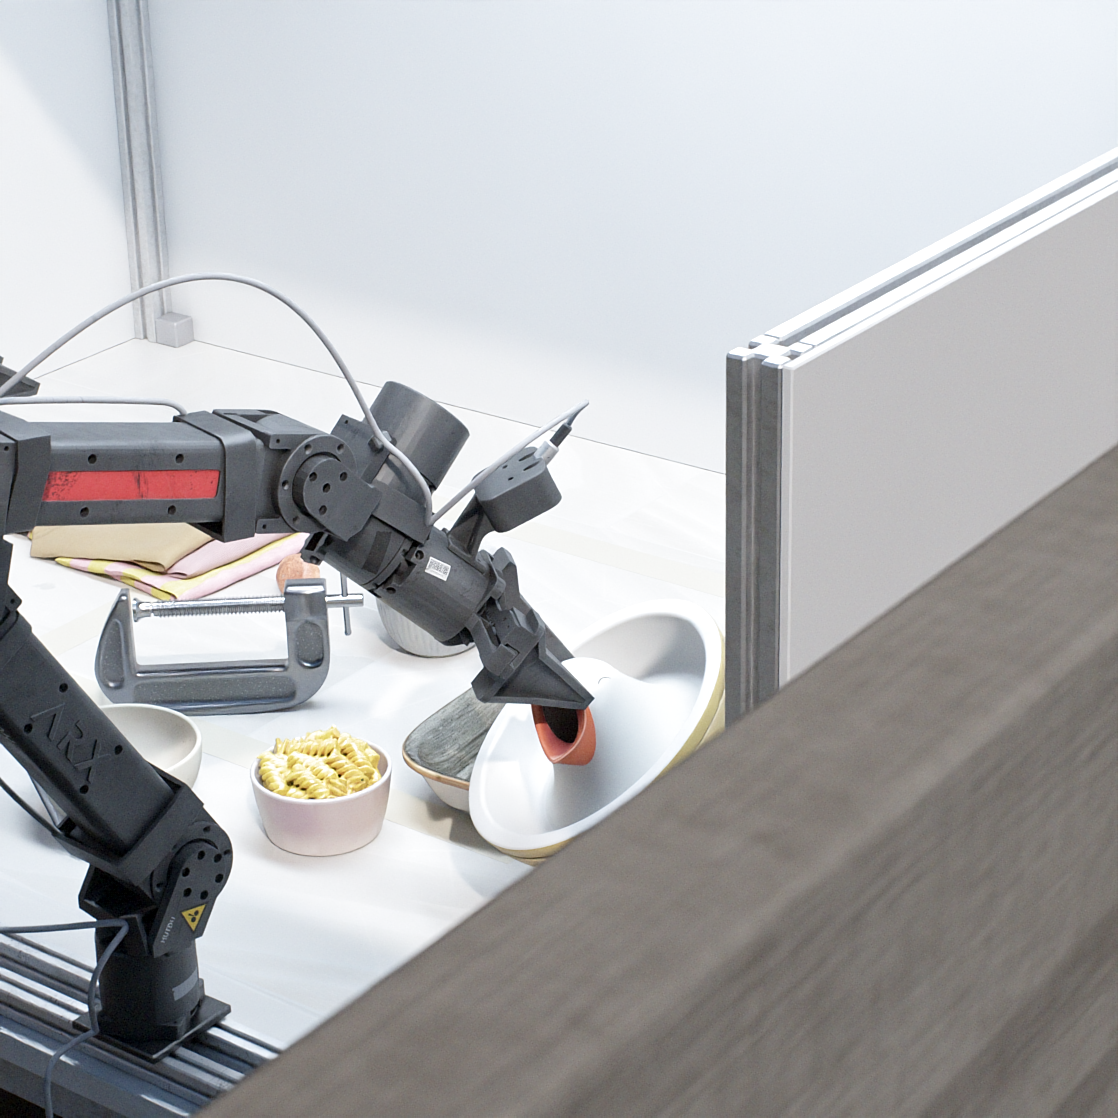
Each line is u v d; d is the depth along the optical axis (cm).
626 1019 22.3
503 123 260.0
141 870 166.6
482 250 266.6
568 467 260.5
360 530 169.9
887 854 25.4
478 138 262.4
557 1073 21.7
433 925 188.0
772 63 240.1
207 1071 170.0
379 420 173.2
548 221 260.6
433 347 274.6
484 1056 21.9
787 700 27.2
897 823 25.4
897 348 130.9
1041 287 141.9
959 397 137.2
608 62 250.4
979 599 29.2
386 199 271.8
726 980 23.4
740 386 125.5
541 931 23.5
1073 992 29.9
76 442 155.7
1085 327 147.2
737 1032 23.7
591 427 265.8
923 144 233.8
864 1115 26.2
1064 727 28.1
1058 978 29.5
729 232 248.7
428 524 172.7
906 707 27.0
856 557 132.2
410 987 22.8
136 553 238.0
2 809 203.8
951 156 232.5
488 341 270.0
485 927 23.6
